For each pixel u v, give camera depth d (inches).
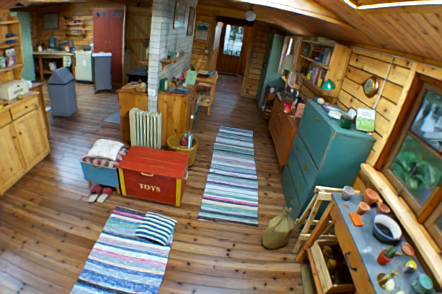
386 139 56.02
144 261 59.88
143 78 131.46
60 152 97.88
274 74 180.17
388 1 31.06
